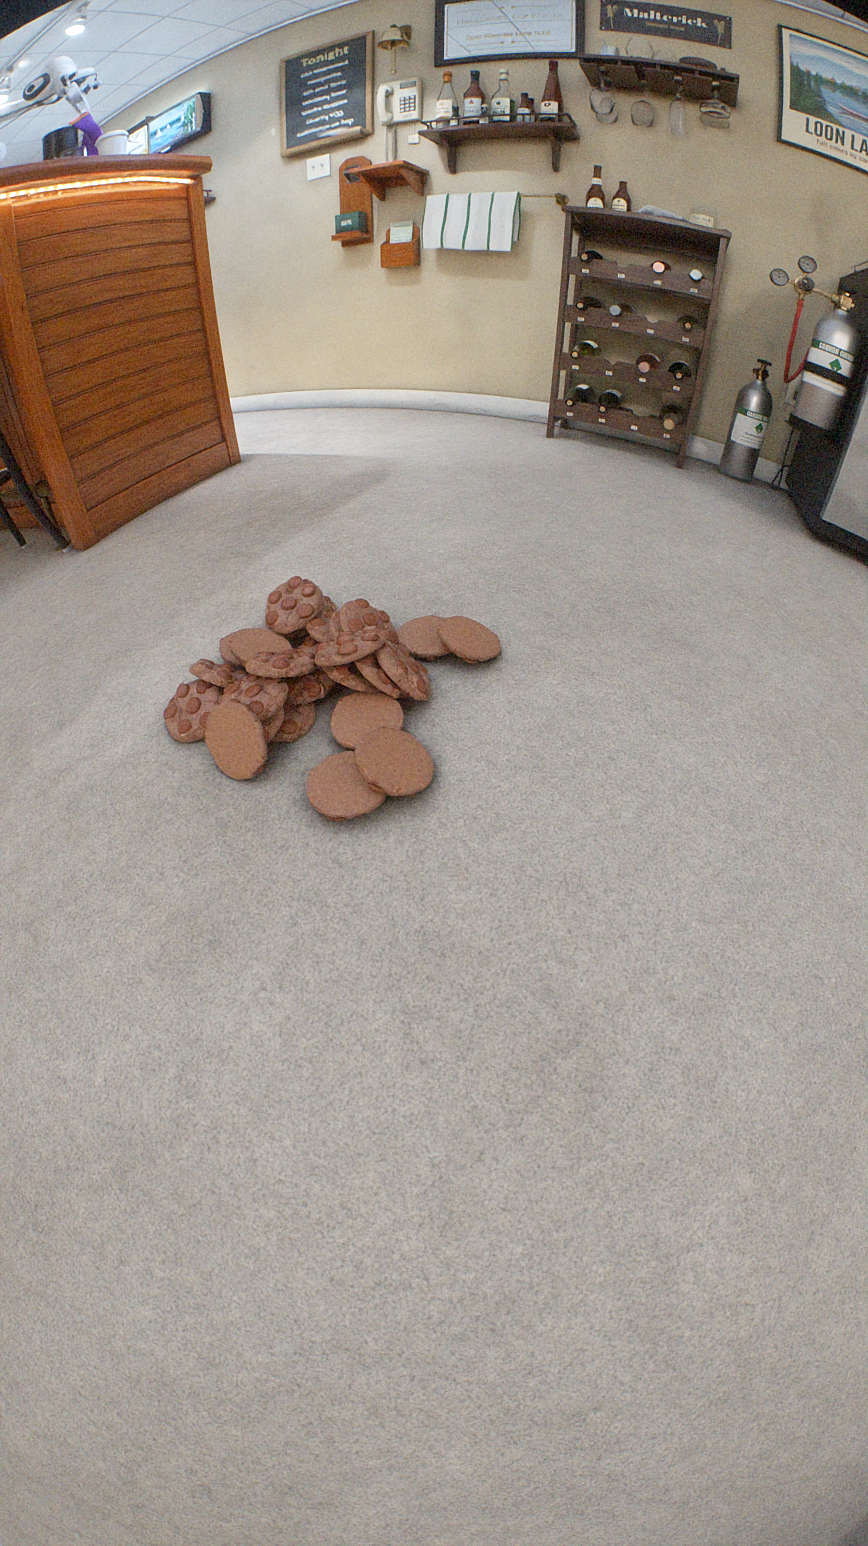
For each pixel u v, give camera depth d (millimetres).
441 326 1469
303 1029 381
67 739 581
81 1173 279
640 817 514
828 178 424
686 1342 209
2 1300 174
